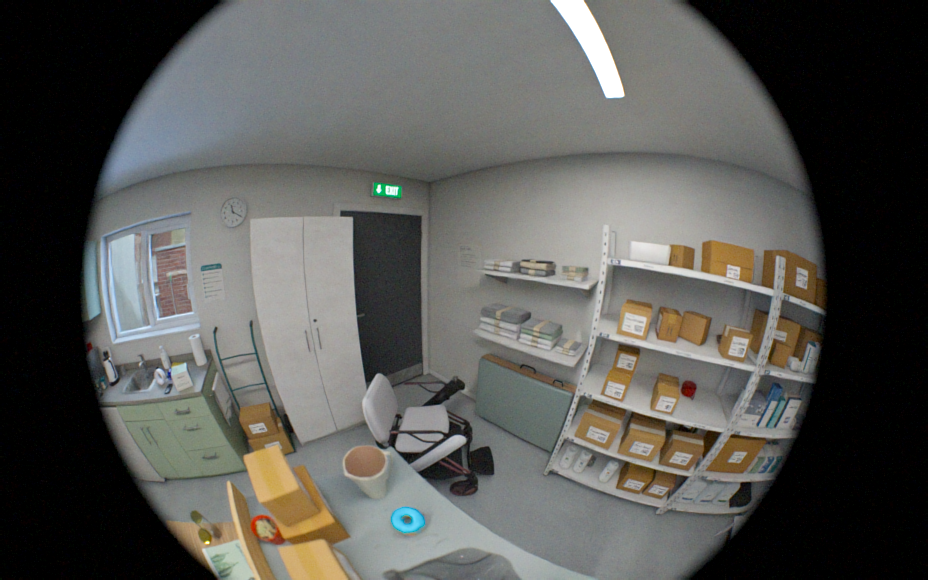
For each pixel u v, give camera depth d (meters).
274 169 1.325
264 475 0.286
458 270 2.357
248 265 1.342
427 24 0.361
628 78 0.425
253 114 0.599
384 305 2.367
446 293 2.537
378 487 0.503
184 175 0.707
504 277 1.926
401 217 2.331
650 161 0.963
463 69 0.618
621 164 1.122
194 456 0.538
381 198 2.122
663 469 0.678
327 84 0.602
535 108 0.863
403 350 2.635
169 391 0.525
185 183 0.739
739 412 0.366
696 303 0.889
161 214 0.616
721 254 0.557
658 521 0.510
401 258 2.425
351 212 1.933
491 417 2.010
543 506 1.043
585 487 1.120
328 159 1.502
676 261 0.841
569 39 0.348
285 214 1.500
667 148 0.793
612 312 1.348
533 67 0.553
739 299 0.622
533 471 1.394
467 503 1.142
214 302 1.141
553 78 0.595
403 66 0.584
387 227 2.237
